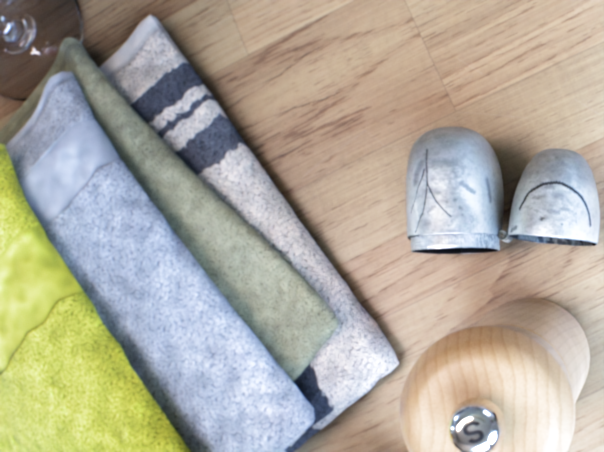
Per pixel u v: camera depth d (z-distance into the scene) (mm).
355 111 365
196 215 335
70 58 347
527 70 366
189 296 318
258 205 344
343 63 366
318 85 366
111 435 299
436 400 194
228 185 345
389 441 357
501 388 194
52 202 321
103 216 320
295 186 363
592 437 357
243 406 314
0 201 306
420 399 194
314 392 337
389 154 364
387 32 367
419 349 359
